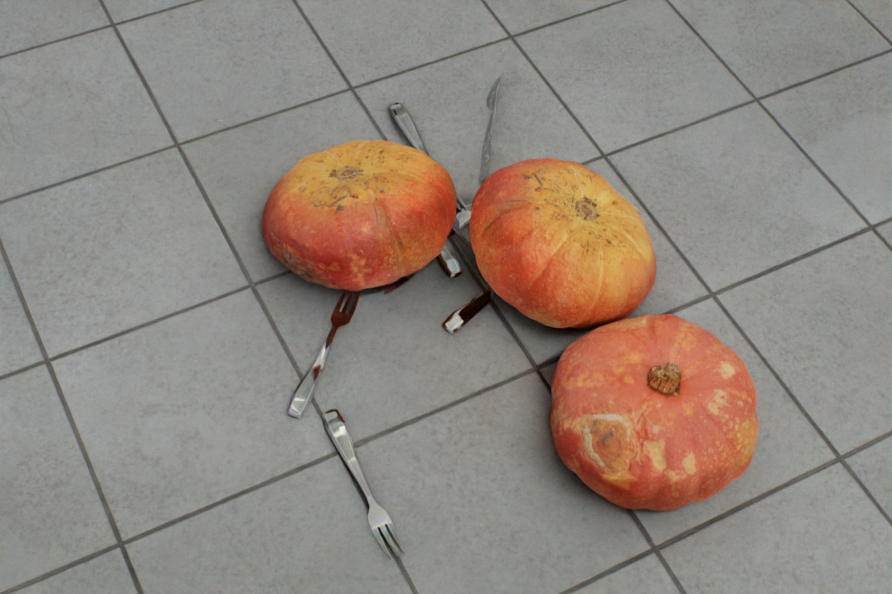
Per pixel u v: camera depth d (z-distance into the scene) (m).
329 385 1.139
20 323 1.161
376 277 1.114
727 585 1.045
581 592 1.035
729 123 1.363
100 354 1.146
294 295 1.197
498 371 1.158
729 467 1.032
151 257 1.214
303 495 1.073
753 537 1.072
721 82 1.400
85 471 1.075
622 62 1.411
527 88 1.378
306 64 1.382
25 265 1.201
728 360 1.066
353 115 1.340
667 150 1.334
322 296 1.198
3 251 1.209
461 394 1.141
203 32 1.403
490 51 1.410
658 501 1.027
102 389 1.124
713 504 1.089
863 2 1.494
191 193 1.264
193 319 1.174
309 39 1.405
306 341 1.166
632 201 1.289
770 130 1.360
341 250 1.095
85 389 1.123
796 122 1.369
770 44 1.441
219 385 1.133
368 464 1.094
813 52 1.437
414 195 1.115
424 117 1.344
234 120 1.327
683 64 1.414
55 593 1.010
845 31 1.461
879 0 1.497
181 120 1.322
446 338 1.177
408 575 1.035
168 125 1.317
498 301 1.205
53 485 1.066
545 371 1.161
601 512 1.079
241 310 1.183
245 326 1.173
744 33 1.450
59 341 1.152
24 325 1.160
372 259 1.101
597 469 1.024
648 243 1.158
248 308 1.185
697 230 1.271
